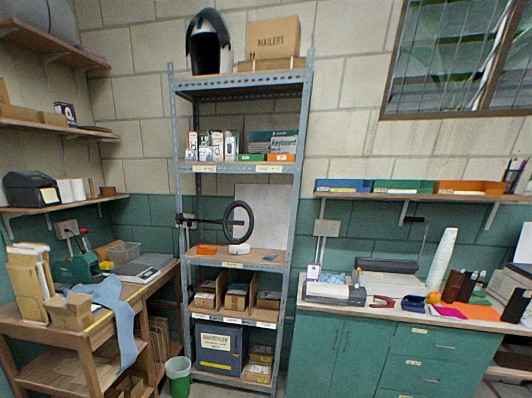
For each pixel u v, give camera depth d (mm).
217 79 1429
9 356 1588
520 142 1511
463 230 1749
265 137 1733
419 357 1588
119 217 2350
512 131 1501
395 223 1832
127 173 2167
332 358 1740
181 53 1744
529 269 1505
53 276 1885
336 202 1870
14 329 1438
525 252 1640
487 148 1556
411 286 1641
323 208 1887
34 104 1614
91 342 1396
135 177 2164
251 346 2556
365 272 1860
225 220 1651
